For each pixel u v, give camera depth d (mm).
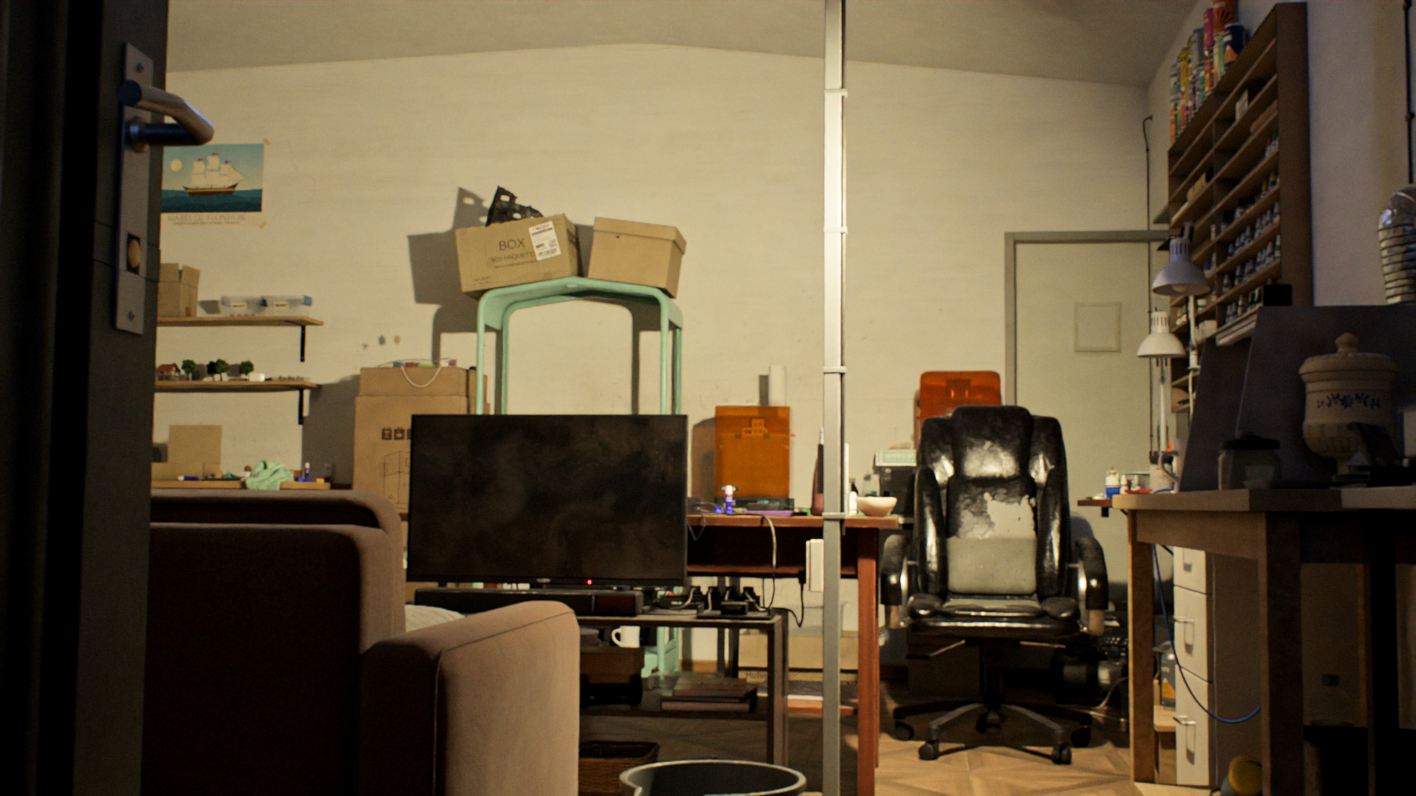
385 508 1978
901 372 6338
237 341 6802
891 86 6435
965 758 4344
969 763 4261
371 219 6748
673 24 6286
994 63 6227
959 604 4441
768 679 3289
